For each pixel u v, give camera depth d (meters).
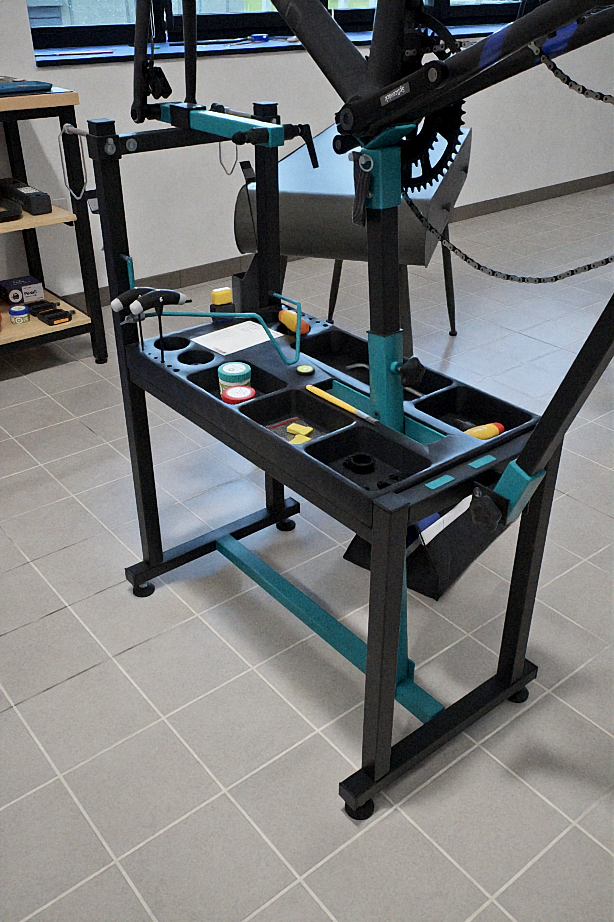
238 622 1.808
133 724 1.564
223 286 3.738
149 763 1.487
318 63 1.163
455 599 1.873
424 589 1.874
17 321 2.848
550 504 1.370
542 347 3.126
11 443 2.496
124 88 3.213
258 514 2.046
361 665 1.613
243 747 1.517
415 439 1.335
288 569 1.968
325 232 2.027
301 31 1.171
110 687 1.645
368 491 1.138
